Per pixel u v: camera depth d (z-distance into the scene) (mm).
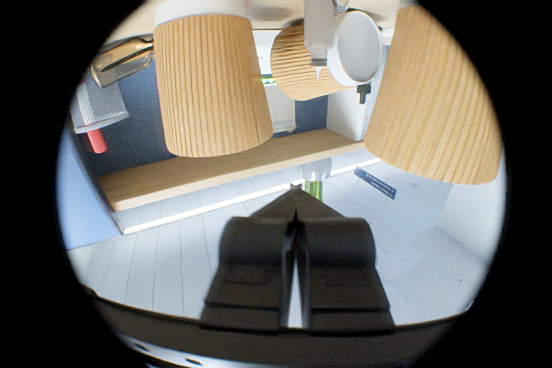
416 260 1940
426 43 89
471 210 1874
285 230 58
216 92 133
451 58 82
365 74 201
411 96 104
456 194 2010
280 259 55
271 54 245
